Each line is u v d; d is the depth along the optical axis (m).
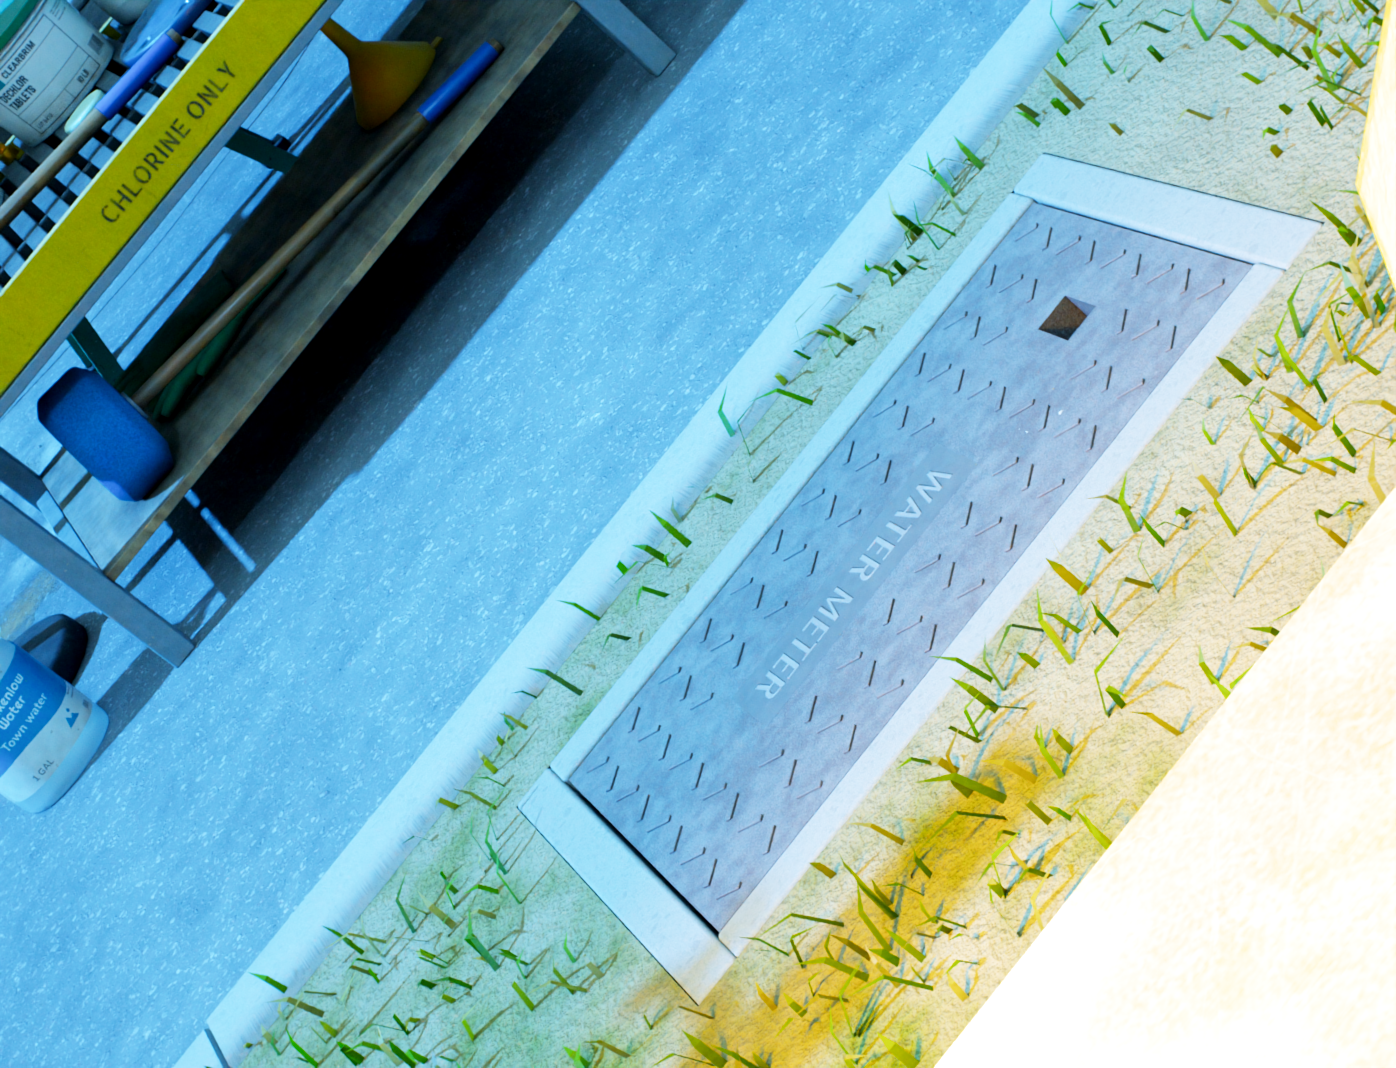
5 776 3.810
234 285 4.164
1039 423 2.219
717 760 2.270
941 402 2.361
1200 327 2.137
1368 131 0.121
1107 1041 0.467
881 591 2.244
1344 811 0.459
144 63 3.741
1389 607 0.482
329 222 3.864
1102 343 2.228
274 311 3.936
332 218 3.863
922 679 2.115
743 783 2.218
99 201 3.636
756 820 2.166
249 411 3.778
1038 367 2.279
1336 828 0.458
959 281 2.464
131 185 3.645
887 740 2.098
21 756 3.799
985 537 2.179
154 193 3.655
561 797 2.418
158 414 3.989
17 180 4.010
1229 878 0.470
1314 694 0.483
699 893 2.166
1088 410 2.182
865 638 2.217
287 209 4.205
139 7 4.062
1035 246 2.408
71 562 3.738
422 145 3.904
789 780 2.167
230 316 3.842
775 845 2.128
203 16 3.769
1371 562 0.493
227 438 3.777
